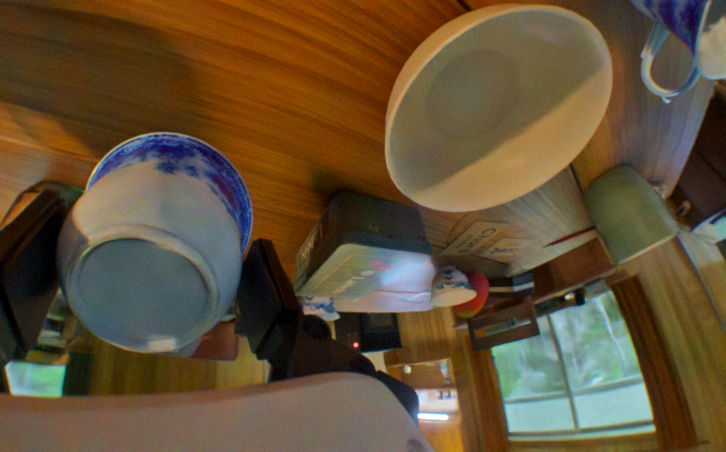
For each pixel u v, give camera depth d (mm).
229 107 112
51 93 67
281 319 71
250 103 113
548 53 82
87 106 83
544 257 443
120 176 52
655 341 935
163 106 100
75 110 81
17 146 79
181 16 66
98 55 65
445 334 2644
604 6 65
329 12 79
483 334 2170
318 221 209
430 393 2541
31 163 94
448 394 2252
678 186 855
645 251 185
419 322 3023
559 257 1351
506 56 93
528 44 81
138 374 1466
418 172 141
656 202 148
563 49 74
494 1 75
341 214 171
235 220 89
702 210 709
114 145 110
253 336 79
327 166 163
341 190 187
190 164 79
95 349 1322
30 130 76
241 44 85
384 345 2392
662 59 80
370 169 171
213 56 86
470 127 136
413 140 132
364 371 71
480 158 148
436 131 135
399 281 417
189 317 65
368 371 71
